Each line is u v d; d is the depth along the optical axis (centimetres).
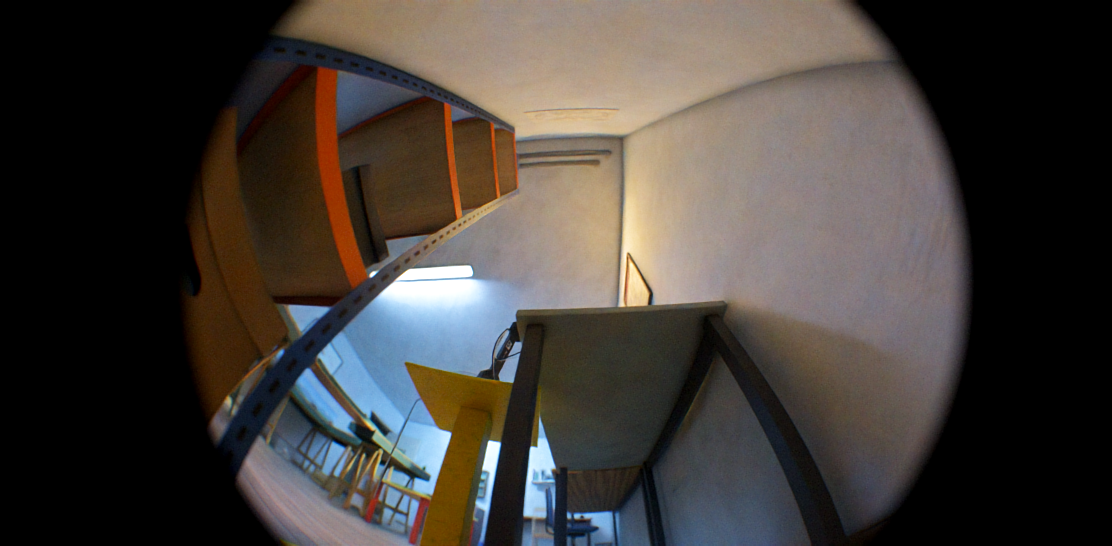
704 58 31.0
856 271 21.5
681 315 63.5
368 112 40.7
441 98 44.4
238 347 7.7
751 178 47.9
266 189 18.7
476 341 299.9
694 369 71.9
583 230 232.7
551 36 28.2
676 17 19.4
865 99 10.5
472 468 49.3
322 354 243.0
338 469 194.2
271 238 23.7
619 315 62.9
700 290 82.4
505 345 96.9
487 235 232.7
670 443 100.9
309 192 21.4
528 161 200.1
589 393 79.1
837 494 13.2
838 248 25.2
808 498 15.6
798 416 31.2
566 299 269.8
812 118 23.7
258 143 13.3
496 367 88.3
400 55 22.1
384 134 50.8
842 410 20.5
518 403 41.3
